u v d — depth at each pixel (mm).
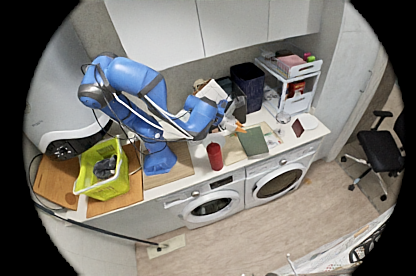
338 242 1012
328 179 1790
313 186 1768
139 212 1160
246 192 1376
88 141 807
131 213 1137
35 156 810
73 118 711
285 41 1142
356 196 1607
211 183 1079
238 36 790
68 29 648
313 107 1168
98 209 910
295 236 1478
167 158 997
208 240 1569
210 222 1635
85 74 493
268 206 1706
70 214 923
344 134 1561
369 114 1663
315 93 1114
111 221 1135
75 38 715
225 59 1201
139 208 1120
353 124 1449
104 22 809
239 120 1199
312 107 1169
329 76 974
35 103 567
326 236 1425
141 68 502
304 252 1375
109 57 533
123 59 482
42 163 834
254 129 829
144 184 993
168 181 986
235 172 1090
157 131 767
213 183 1088
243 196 1445
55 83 597
